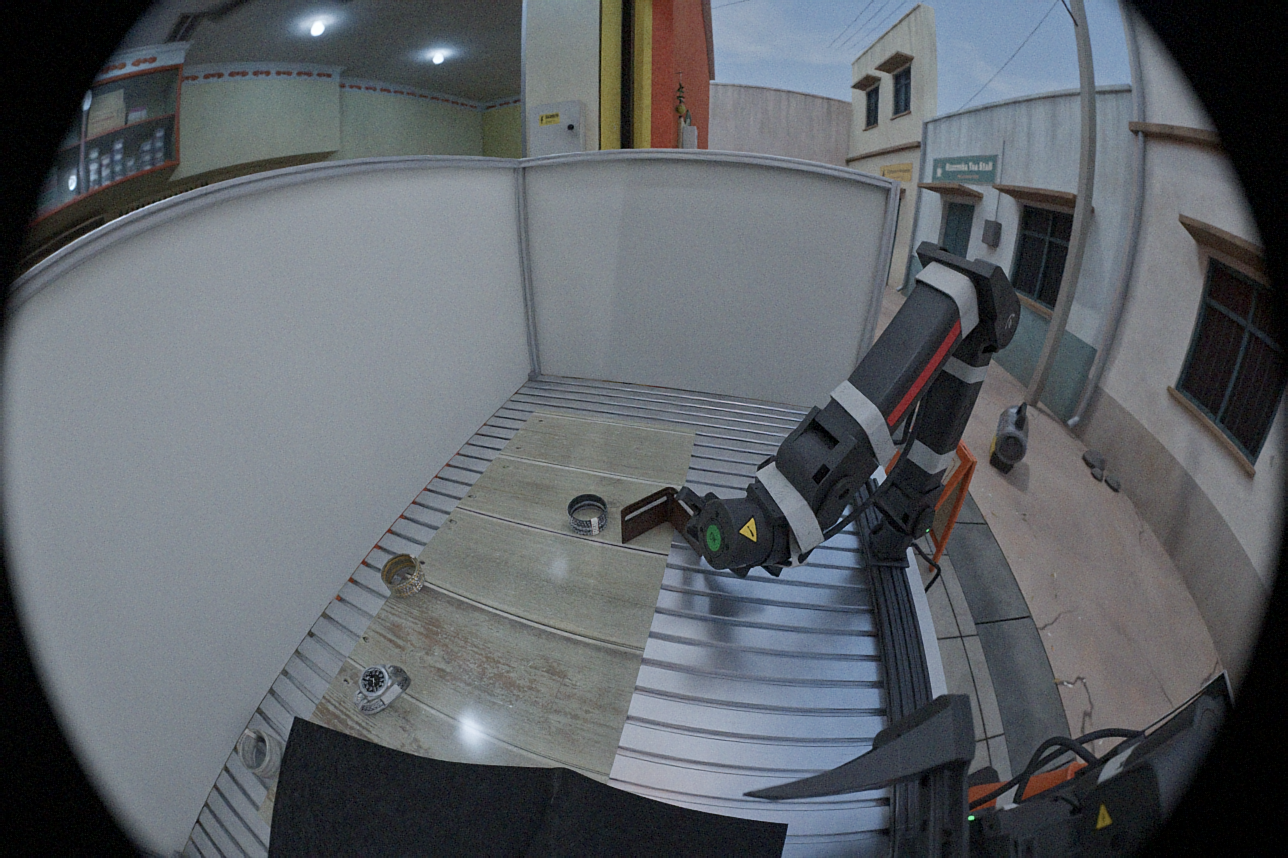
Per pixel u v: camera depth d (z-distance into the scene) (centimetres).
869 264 68.7
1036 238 270.7
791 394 89.8
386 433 53.8
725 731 33.3
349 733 27.8
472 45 256.1
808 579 49.9
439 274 59.6
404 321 53.8
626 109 119.9
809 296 76.3
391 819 20.9
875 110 656.2
